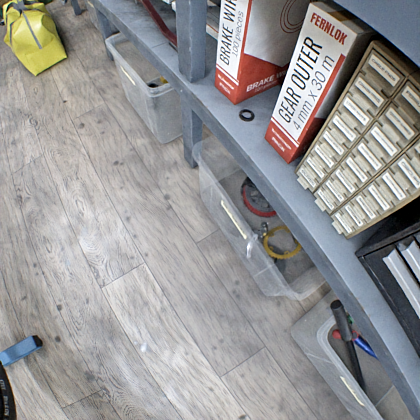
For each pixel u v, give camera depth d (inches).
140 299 34.65
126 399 29.36
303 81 15.42
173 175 41.76
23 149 43.56
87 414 28.05
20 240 37.06
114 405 28.91
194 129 33.30
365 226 17.16
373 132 12.72
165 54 27.74
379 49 9.55
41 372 29.80
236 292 35.31
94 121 45.82
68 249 36.88
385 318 17.44
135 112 46.60
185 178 41.60
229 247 37.66
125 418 28.26
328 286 35.63
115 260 36.55
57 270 35.63
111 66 51.88
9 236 37.22
